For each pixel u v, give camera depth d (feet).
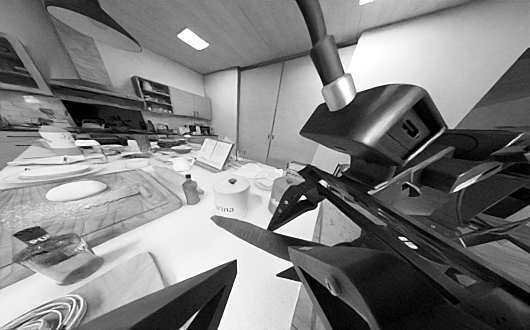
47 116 4.948
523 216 3.773
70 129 4.902
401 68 3.888
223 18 4.174
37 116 4.787
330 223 1.382
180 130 7.977
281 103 6.773
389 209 0.203
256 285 0.632
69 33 4.397
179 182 1.396
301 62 5.596
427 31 3.421
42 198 0.975
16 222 0.755
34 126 4.203
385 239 0.205
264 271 0.699
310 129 0.190
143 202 1.059
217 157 2.250
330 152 5.923
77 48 4.609
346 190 0.339
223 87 8.431
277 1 3.443
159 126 7.532
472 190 0.794
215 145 2.349
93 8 1.799
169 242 0.804
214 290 0.165
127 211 0.939
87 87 4.738
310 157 6.869
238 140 9.792
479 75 3.212
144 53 6.432
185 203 1.208
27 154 1.970
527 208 3.767
